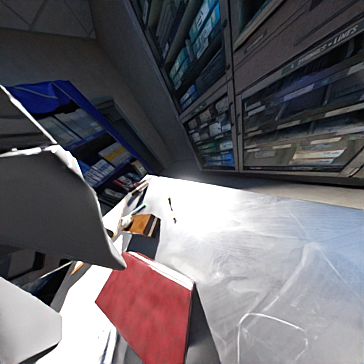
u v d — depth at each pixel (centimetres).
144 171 162.9
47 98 79.3
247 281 8.9
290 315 6.7
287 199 11.4
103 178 115.5
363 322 5.4
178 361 6.1
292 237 9.1
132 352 10.0
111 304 9.0
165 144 287.1
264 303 7.6
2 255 6.4
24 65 107.0
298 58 36.7
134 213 33.5
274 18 34.0
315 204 9.8
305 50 36.0
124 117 201.2
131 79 174.8
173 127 203.7
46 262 8.4
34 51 111.6
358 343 5.2
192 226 16.5
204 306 9.3
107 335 12.3
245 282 8.9
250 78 47.9
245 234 11.4
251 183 97.9
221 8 38.7
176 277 10.1
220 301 9.0
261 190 87.1
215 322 8.3
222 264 10.7
